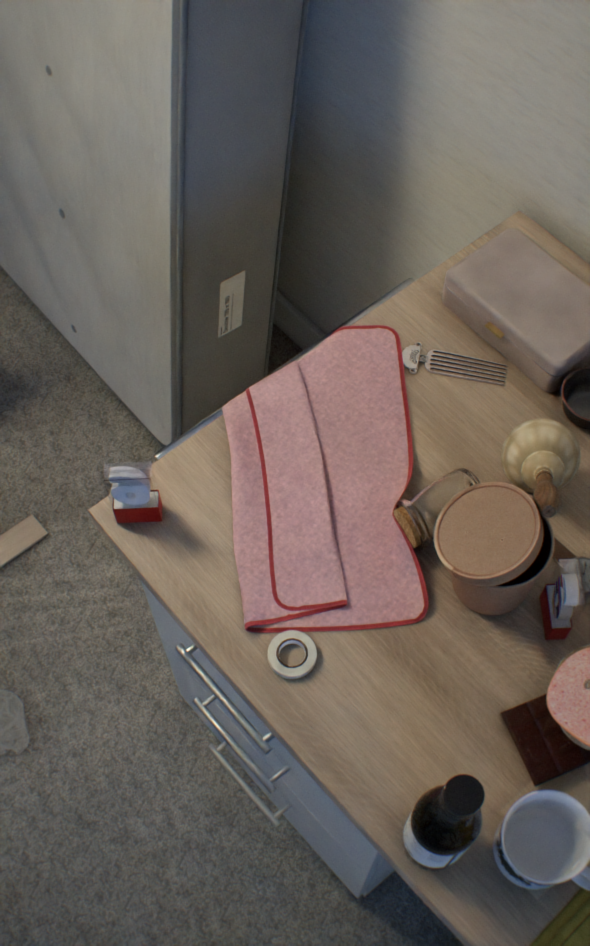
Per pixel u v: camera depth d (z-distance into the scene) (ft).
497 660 3.257
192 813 5.382
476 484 3.183
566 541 3.468
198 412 6.031
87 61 4.593
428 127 4.488
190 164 4.492
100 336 6.241
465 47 3.970
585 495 3.557
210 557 3.447
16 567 6.118
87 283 5.973
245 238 5.162
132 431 6.598
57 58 4.831
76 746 5.566
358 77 4.667
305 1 4.234
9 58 5.218
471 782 2.422
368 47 4.466
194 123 4.317
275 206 5.145
